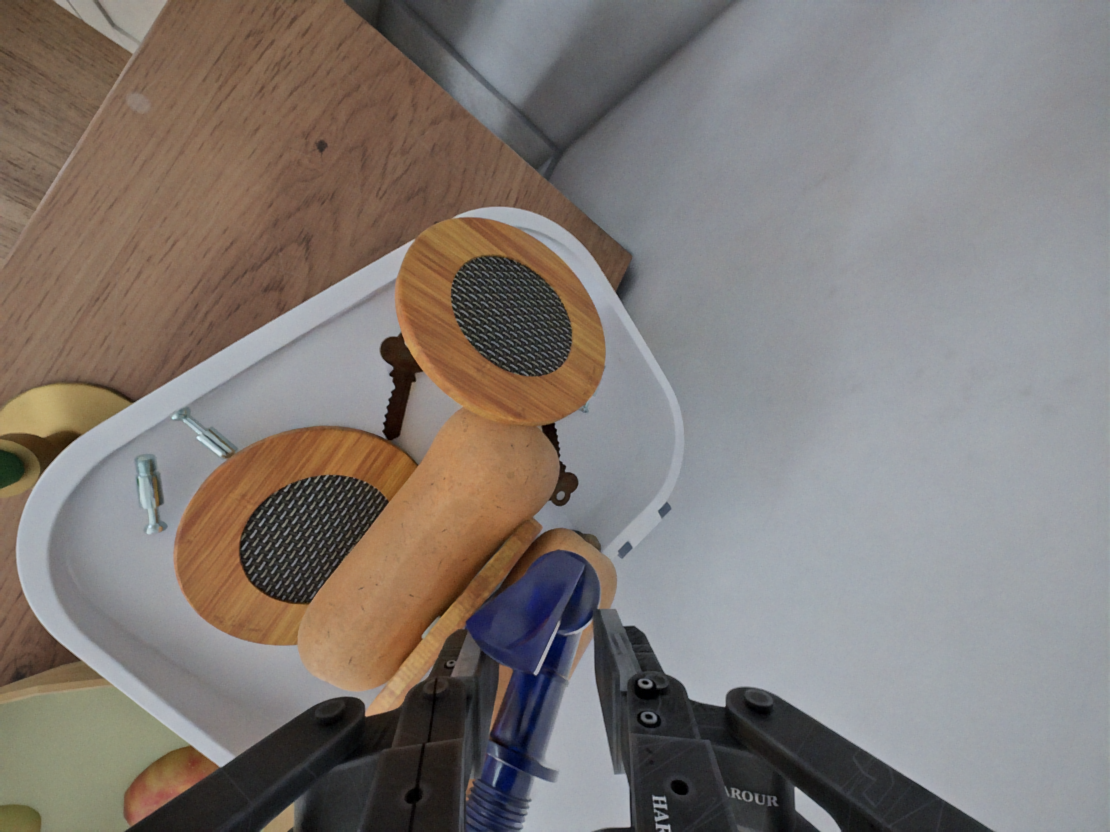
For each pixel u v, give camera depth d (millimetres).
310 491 175
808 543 215
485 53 913
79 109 791
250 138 301
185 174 288
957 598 164
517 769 112
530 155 1139
